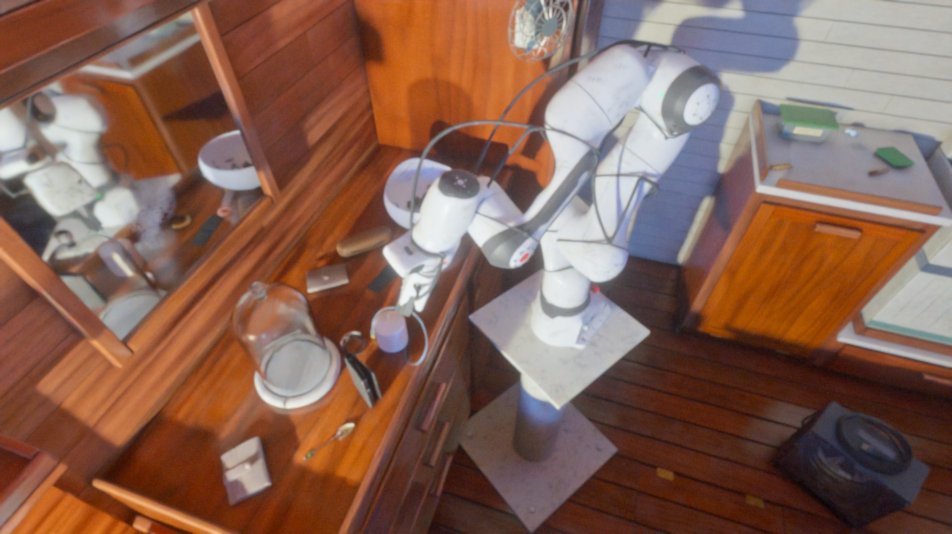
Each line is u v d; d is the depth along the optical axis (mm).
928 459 1810
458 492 1730
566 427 1880
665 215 2287
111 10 474
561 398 1139
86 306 785
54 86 678
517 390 1987
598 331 1268
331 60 1307
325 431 978
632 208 966
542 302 1182
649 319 2246
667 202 2229
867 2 1499
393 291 1226
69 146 714
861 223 1505
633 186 938
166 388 1014
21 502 621
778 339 1968
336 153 1436
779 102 1780
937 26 1488
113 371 884
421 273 899
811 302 1785
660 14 1698
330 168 1423
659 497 1721
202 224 991
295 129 1226
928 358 1800
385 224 1395
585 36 1371
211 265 1027
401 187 1412
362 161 1599
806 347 1945
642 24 1737
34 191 684
